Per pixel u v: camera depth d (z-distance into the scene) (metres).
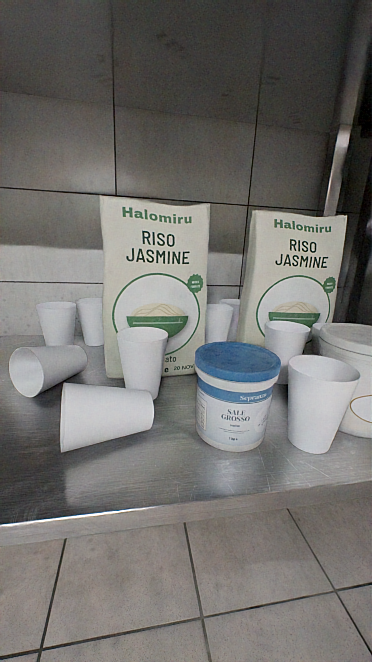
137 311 0.537
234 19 0.432
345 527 0.502
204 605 0.384
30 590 0.392
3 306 0.830
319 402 0.359
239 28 0.450
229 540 0.471
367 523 0.511
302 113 0.719
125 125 0.751
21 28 0.470
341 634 0.361
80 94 0.673
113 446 0.389
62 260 0.822
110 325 0.542
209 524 0.496
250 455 0.384
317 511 0.530
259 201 0.870
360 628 0.368
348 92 0.616
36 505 0.298
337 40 0.466
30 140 0.725
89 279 0.850
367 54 0.496
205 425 0.397
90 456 0.369
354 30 0.444
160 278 0.529
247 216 0.879
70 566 0.423
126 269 0.515
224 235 0.882
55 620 0.362
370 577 0.426
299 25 0.438
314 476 0.353
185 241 0.531
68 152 0.747
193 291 0.557
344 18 0.422
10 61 0.559
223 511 0.322
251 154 0.826
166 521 0.311
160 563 0.433
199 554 0.447
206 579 0.414
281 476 0.350
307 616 0.377
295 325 0.615
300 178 0.871
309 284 0.617
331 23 0.432
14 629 0.352
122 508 0.299
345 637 0.358
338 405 0.357
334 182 0.808
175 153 0.791
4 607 0.373
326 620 0.374
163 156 0.788
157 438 0.409
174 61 0.537
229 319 0.717
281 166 0.851
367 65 0.525
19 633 0.349
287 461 0.376
